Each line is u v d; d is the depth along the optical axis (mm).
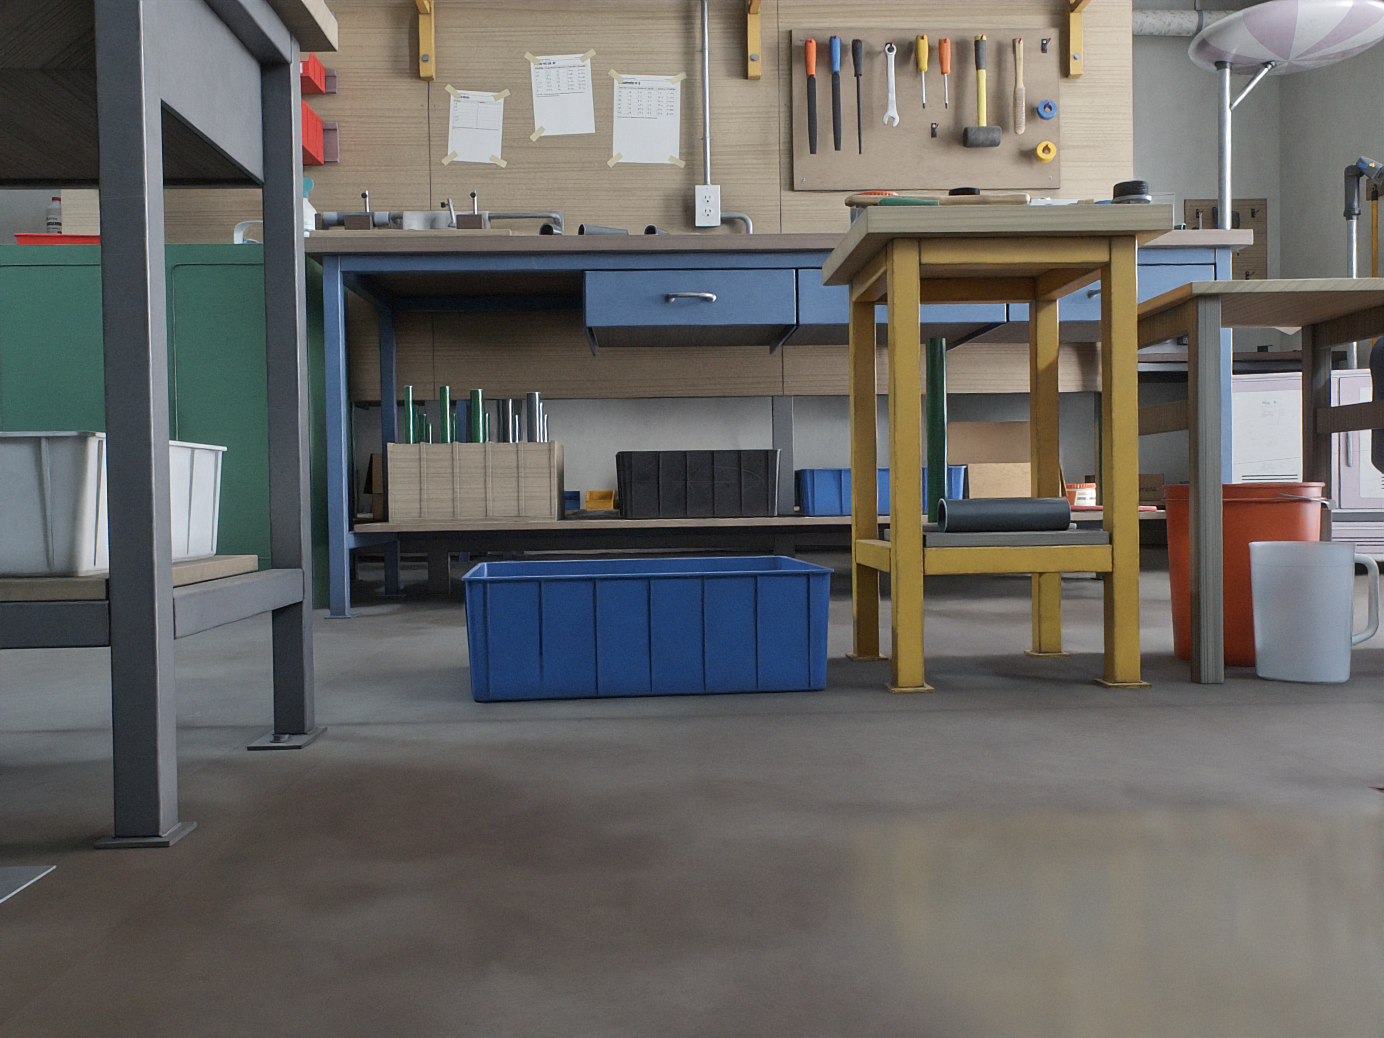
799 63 3543
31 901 860
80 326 3045
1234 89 5944
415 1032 638
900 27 3568
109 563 994
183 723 1539
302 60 3506
